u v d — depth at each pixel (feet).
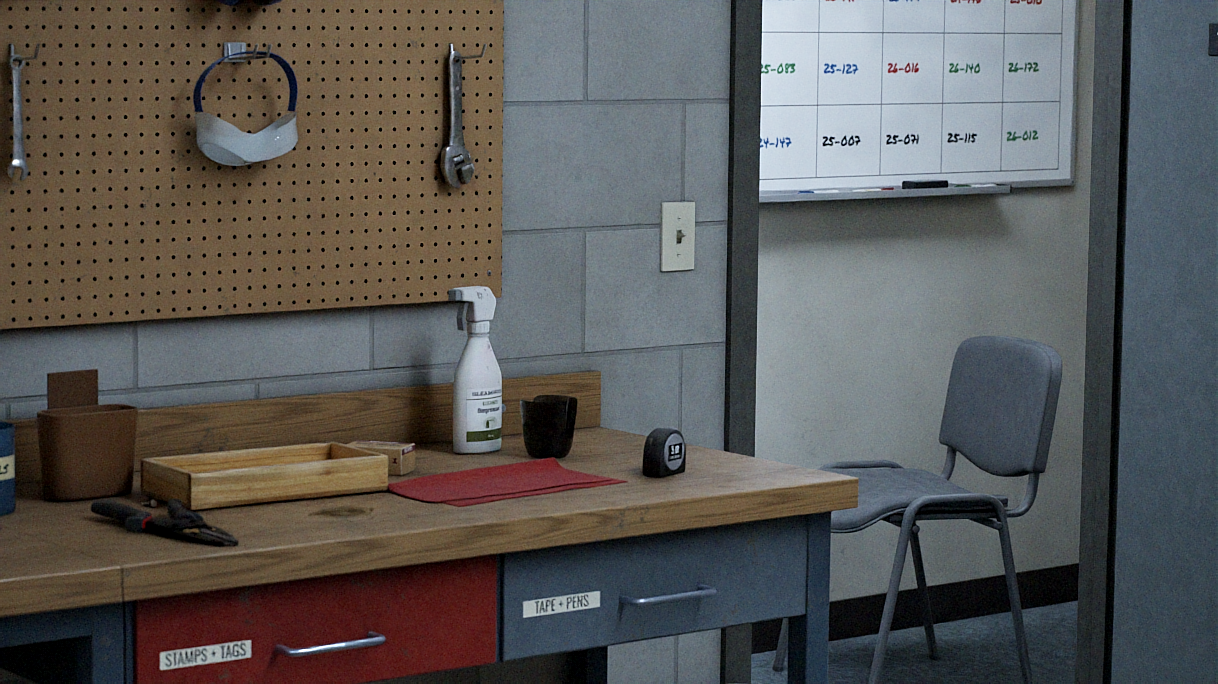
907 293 24.291
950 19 24.237
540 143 15.265
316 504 13.084
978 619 25.065
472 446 14.559
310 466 13.174
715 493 13.502
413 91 14.657
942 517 21.664
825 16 23.397
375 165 14.563
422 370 14.952
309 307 14.409
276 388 14.431
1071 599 25.856
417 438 14.887
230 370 14.262
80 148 13.563
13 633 11.499
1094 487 18.561
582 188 15.461
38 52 13.385
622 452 14.704
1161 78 17.693
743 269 16.134
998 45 24.605
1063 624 24.896
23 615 11.518
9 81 13.311
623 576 13.359
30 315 13.491
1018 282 25.076
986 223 24.772
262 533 12.357
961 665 23.303
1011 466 22.206
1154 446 17.921
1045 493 25.536
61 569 11.525
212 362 14.196
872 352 24.115
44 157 13.456
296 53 14.221
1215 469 17.546
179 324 14.064
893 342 24.249
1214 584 17.607
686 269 15.924
